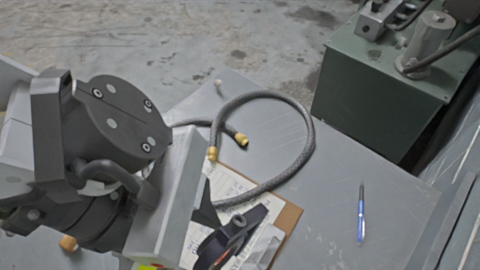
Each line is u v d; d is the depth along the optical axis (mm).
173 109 762
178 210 188
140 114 199
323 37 2363
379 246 568
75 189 173
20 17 2476
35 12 2521
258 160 676
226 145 699
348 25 1259
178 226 186
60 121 154
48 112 153
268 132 723
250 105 773
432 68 1107
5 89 188
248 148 695
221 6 2605
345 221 596
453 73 1092
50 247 560
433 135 1778
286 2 2654
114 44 2283
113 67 2131
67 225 210
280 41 2327
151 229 176
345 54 1152
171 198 185
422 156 1631
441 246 480
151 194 180
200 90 803
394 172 662
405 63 1068
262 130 726
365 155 688
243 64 2165
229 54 2229
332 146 701
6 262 544
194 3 2628
